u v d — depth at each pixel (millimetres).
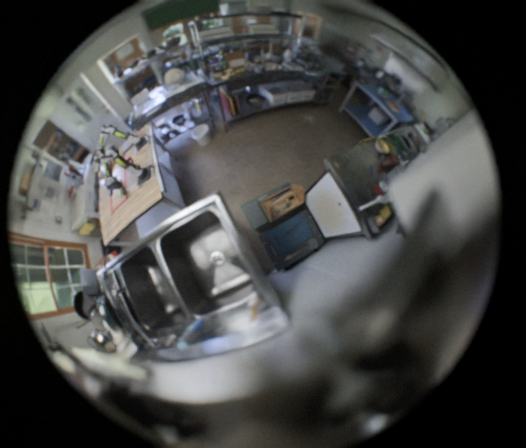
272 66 1023
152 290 873
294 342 66
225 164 1751
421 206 92
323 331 64
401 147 862
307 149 1800
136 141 864
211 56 751
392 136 891
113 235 812
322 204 1070
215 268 979
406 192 211
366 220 706
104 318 330
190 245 998
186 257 941
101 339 272
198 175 1727
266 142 1815
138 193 873
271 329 465
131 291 657
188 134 1870
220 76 1016
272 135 1841
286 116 1928
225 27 446
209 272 971
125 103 1451
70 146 956
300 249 1261
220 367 62
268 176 1717
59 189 540
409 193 202
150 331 571
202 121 1619
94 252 1061
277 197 1328
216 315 615
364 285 79
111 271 624
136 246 649
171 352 438
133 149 962
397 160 727
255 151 1786
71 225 731
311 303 540
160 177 897
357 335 51
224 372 57
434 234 60
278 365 54
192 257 977
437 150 118
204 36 483
